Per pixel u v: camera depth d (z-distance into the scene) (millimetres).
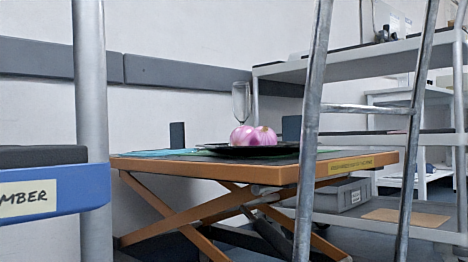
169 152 1071
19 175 275
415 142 897
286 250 906
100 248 321
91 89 318
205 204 872
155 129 1459
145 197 1107
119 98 1352
